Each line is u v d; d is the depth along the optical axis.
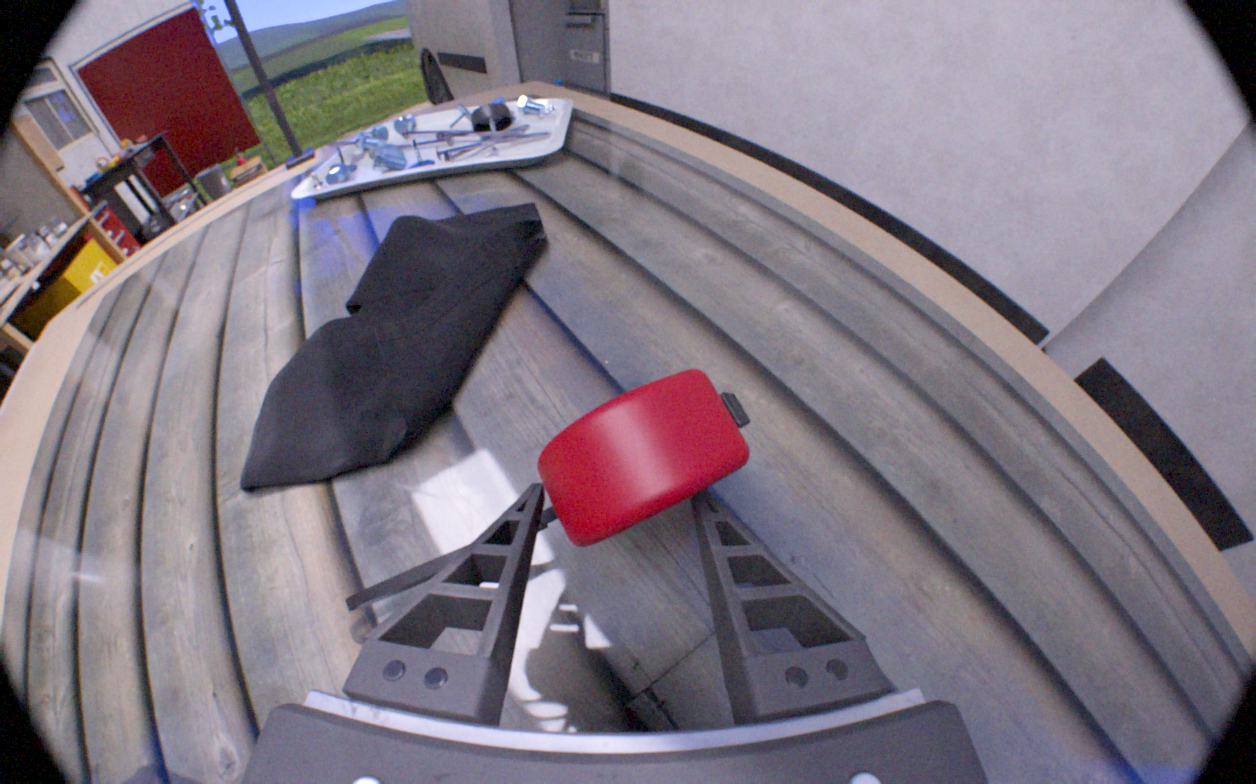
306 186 0.391
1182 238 0.189
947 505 0.183
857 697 0.055
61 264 0.798
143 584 0.131
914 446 0.205
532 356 0.238
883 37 0.326
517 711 0.130
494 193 0.368
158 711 0.094
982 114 0.294
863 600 0.157
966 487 0.189
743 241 0.319
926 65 0.310
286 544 0.161
